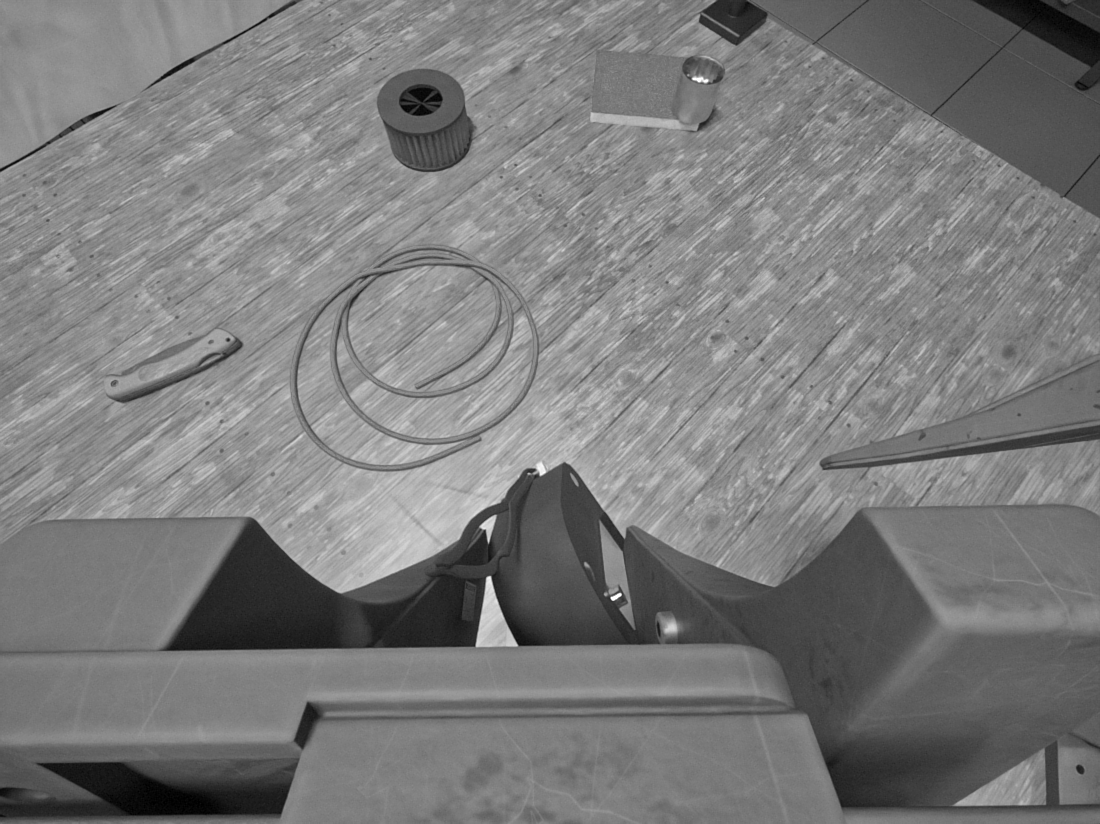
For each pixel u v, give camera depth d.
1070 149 1.585
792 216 0.536
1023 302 0.505
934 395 0.470
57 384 0.457
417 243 0.515
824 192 0.547
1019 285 0.512
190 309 0.485
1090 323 0.499
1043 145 1.588
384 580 0.094
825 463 0.141
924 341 0.488
